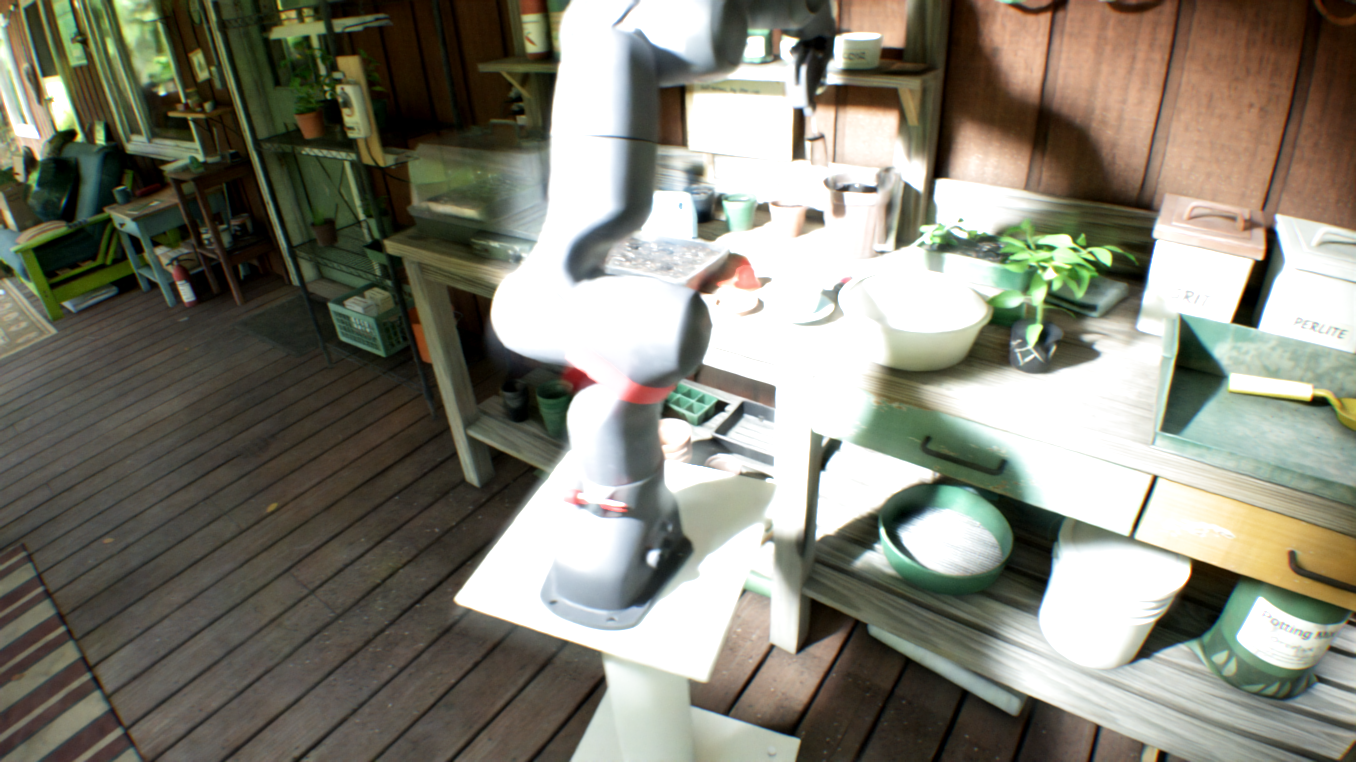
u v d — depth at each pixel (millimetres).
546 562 905
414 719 1539
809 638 1662
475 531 2062
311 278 3874
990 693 1439
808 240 1584
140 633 1773
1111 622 1180
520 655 1677
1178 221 1034
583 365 728
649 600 829
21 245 3507
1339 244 935
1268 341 932
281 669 1665
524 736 1491
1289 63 1022
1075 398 987
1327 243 939
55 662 1667
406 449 2442
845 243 1453
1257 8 1015
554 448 1993
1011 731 1404
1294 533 807
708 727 1470
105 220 3901
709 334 709
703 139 1761
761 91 1604
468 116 2349
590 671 1626
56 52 5023
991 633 1369
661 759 1126
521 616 832
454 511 2144
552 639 1712
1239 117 1114
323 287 3780
